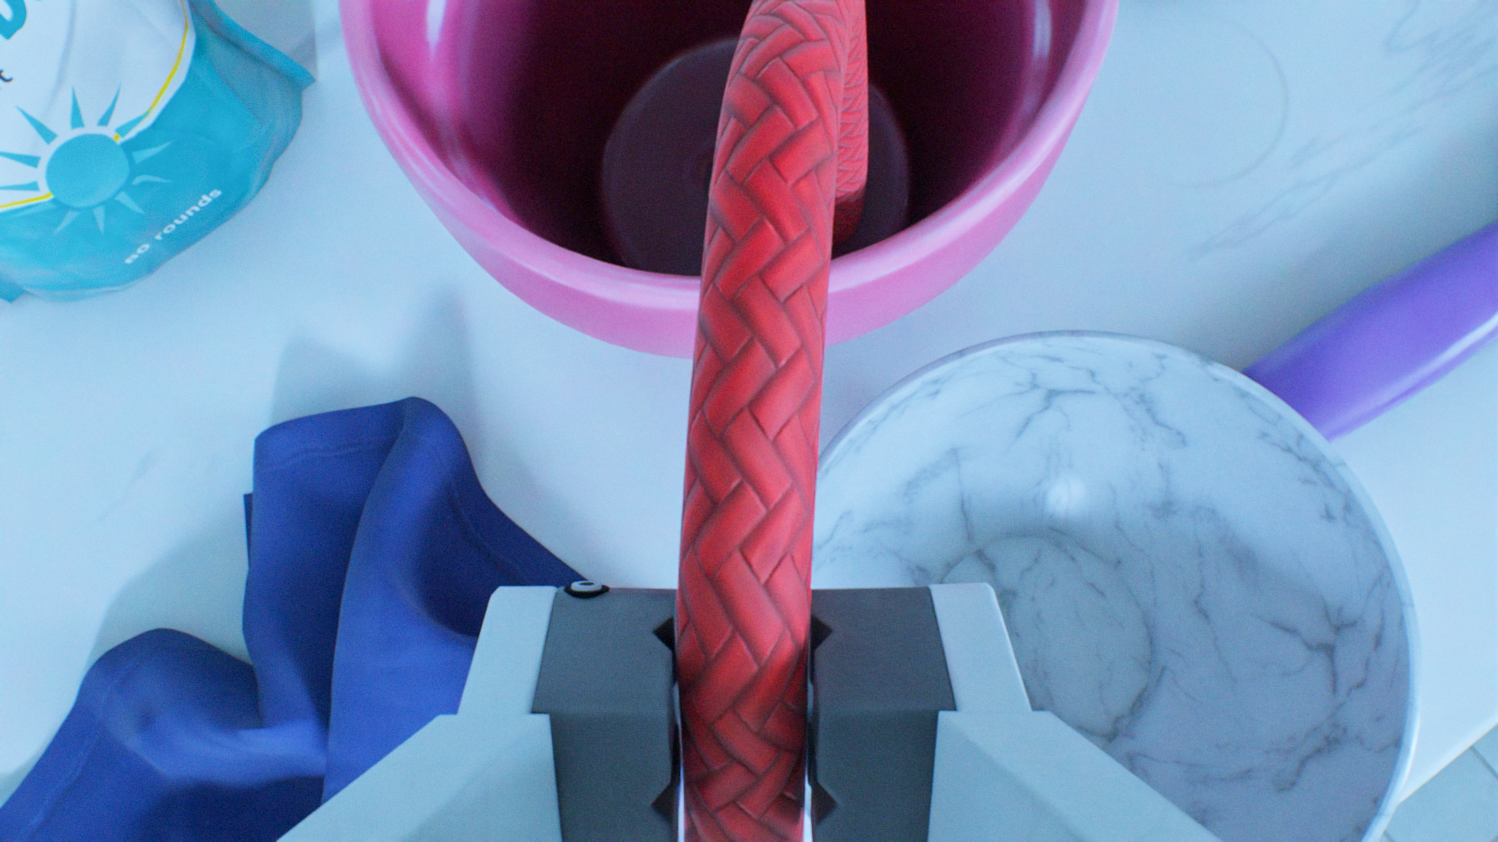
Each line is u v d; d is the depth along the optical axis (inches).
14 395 13.98
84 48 10.90
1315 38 13.66
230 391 13.80
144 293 14.11
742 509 3.58
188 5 12.05
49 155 11.32
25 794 12.97
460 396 13.59
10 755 13.20
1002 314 13.32
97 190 11.97
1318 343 12.35
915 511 12.18
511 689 3.51
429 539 12.70
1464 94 13.41
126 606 13.42
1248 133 13.51
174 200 13.02
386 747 11.77
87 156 11.63
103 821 12.91
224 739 11.77
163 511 13.59
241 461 13.64
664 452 13.30
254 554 12.75
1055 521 12.45
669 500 13.20
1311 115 13.49
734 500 3.58
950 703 3.44
